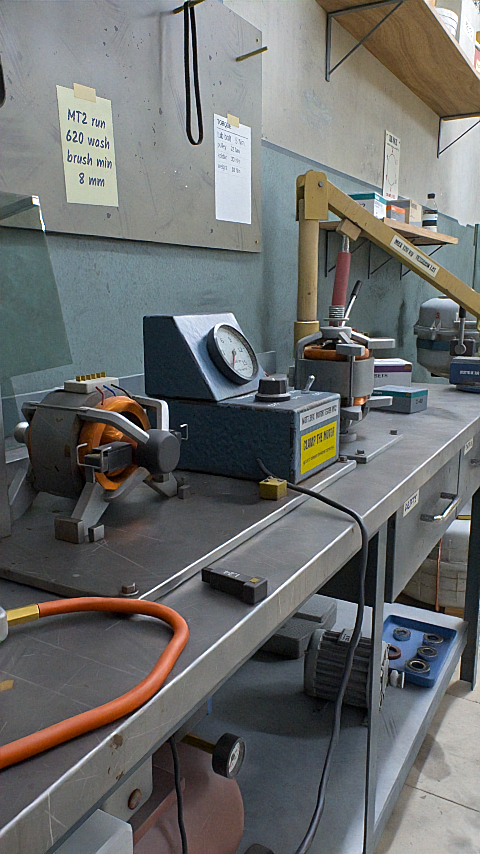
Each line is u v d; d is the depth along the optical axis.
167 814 0.882
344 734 1.425
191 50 1.557
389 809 1.254
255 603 0.552
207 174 1.665
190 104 1.485
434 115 3.443
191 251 1.665
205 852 0.896
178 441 0.707
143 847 0.834
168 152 1.519
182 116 1.551
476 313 2.265
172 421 0.904
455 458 1.309
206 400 0.872
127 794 0.819
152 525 0.700
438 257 3.828
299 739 1.409
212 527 0.694
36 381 1.263
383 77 2.732
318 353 1.050
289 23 1.990
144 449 0.682
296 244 2.186
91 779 0.377
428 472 1.024
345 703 1.492
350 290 2.659
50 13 1.188
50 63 1.198
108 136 1.343
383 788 1.274
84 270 1.344
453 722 1.760
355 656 1.469
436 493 1.191
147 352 0.903
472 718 1.777
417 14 2.223
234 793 0.973
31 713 0.411
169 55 1.488
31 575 0.580
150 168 1.469
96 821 0.439
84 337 1.363
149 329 0.895
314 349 1.064
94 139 1.310
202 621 0.523
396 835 1.401
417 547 1.105
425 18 2.255
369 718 0.991
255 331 2.001
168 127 1.510
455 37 2.676
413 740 1.408
